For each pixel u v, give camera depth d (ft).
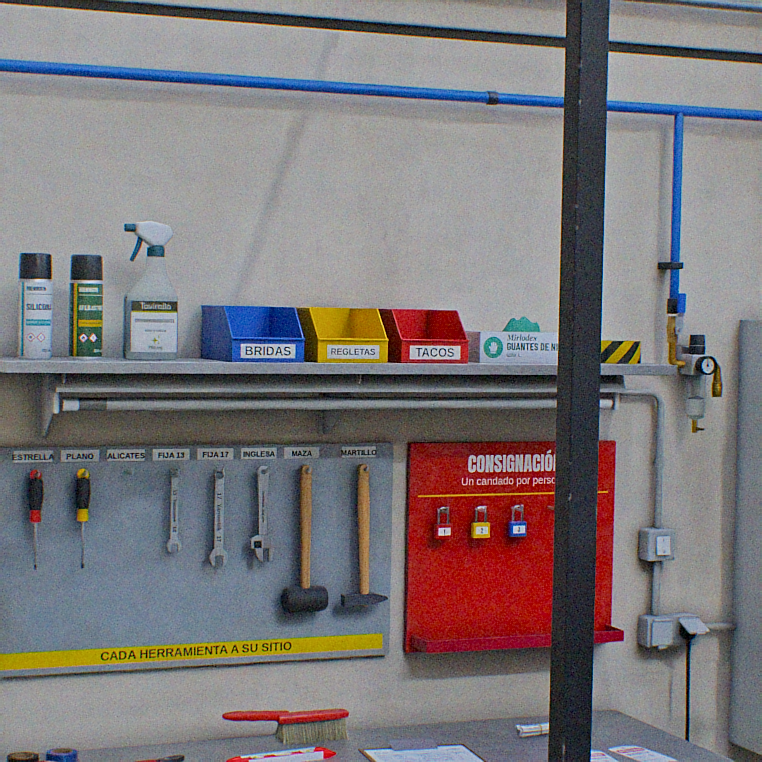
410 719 13.138
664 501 13.849
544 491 13.392
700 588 14.006
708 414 13.958
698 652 14.027
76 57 12.000
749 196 14.003
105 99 12.086
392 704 13.079
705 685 14.065
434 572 13.089
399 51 12.859
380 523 12.913
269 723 12.733
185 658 12.418
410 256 12.965
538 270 13.353
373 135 12.815
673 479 13.869
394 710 13.087
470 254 13.141
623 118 13.558
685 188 13.787
